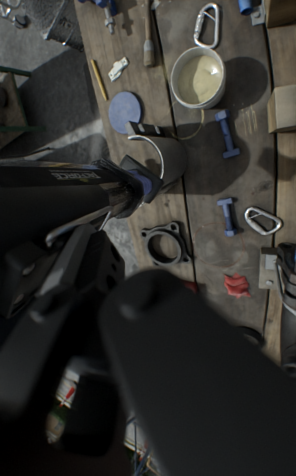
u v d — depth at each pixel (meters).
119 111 0.562
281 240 0.512
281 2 0.246
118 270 0.057
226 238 0.591
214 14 0.355
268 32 0.329
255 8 0.313
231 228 0.547
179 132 0.521
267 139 0.429
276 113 0.289
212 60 0.360
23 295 0.057
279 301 0.591
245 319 0.688
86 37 0.508
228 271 0.637
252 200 0.507
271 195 0.478
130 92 0.532
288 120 0.284
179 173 0.522
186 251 0.669
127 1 0.414
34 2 0.919
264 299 0.615
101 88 0.555
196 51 0.349
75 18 0.997
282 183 0.454
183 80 0.406
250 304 0.650
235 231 0.545
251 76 0.386
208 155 0.512
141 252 0.791
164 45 0.435
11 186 0.062
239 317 0.697
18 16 1.283
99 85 0.564
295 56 0.327
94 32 0.491
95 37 0.498
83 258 0.053
